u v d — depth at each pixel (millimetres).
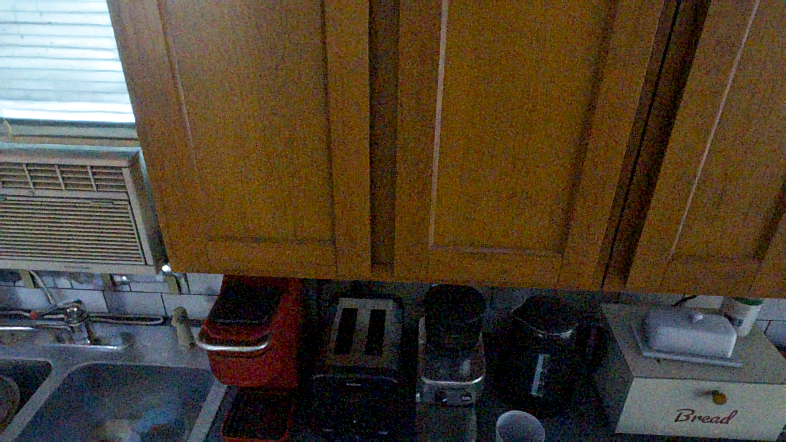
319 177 797
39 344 1262
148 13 681
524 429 963
